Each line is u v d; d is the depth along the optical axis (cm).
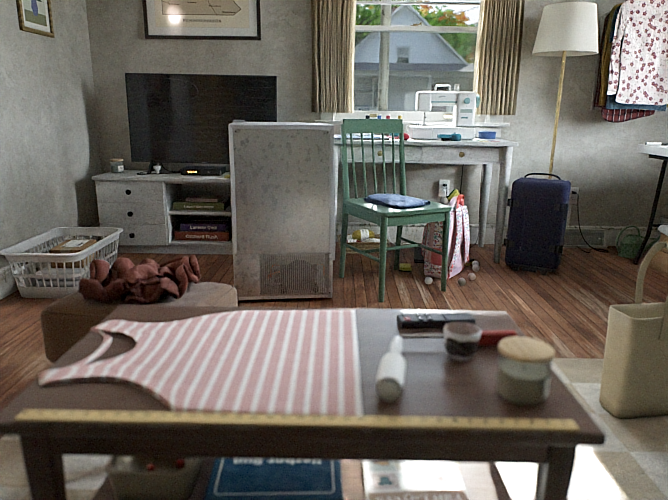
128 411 91.7
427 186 383.2
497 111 360.6
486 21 346.4
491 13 345.6
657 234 388.4
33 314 249.5
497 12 345.0
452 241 303.1
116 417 89.0
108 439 92.6
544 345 97.1
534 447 91.9
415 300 274.4
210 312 136.1
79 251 286.4
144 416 89.4
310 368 106.2
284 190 254.9
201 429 87.8
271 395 96.1
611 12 331.3
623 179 380.2
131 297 158.6
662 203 384.2
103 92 369.5
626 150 375.0
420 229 389.7
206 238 356.0
